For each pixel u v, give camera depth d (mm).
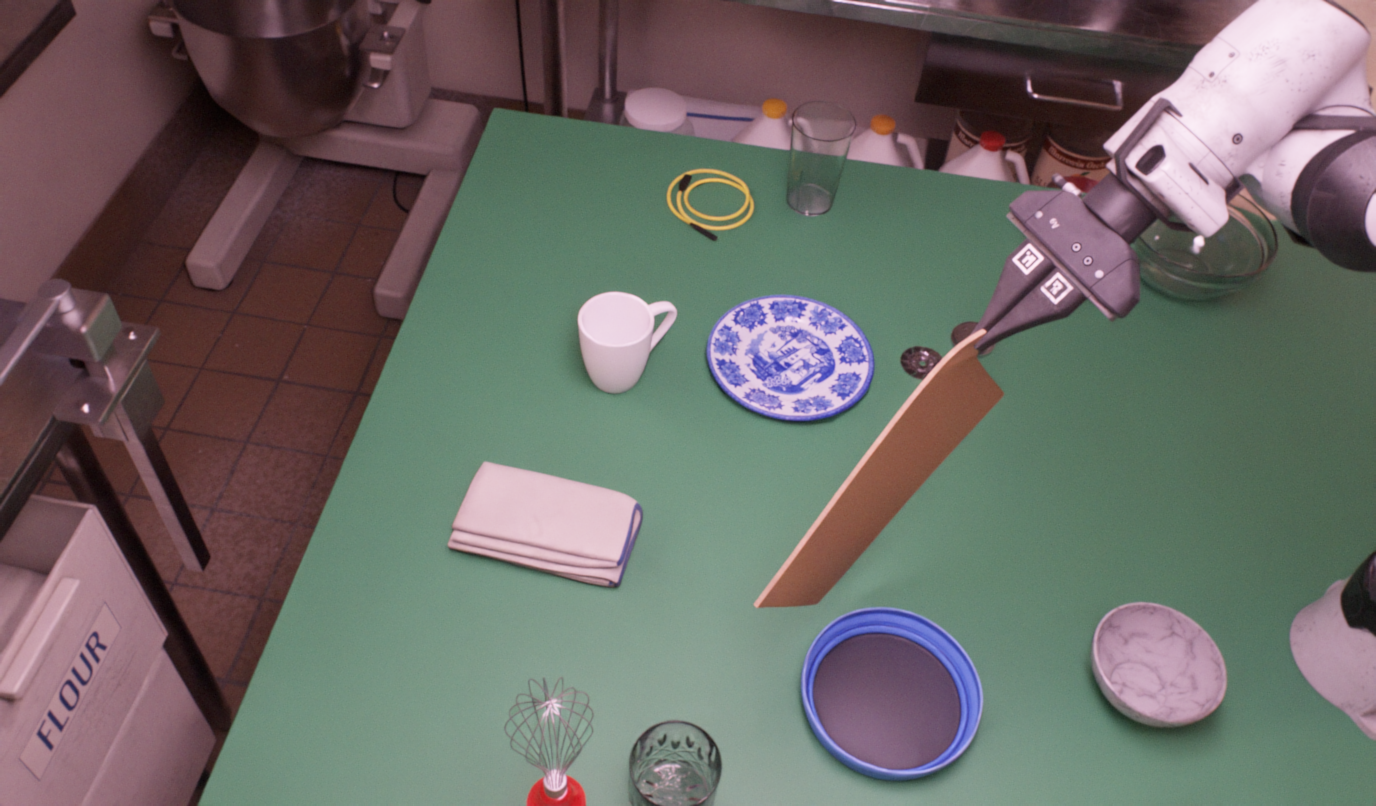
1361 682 1197
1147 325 1575
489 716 1163
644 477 1362
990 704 1206
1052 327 1561
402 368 1443
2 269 2158
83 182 2362
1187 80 874
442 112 2697
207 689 1774
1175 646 1229
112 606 1410
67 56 2245
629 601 1256
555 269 1571
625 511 1293
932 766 1148
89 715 1398
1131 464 1421
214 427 2282
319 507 2180
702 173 1718
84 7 2273
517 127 1758
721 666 1214
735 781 1137
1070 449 1430
